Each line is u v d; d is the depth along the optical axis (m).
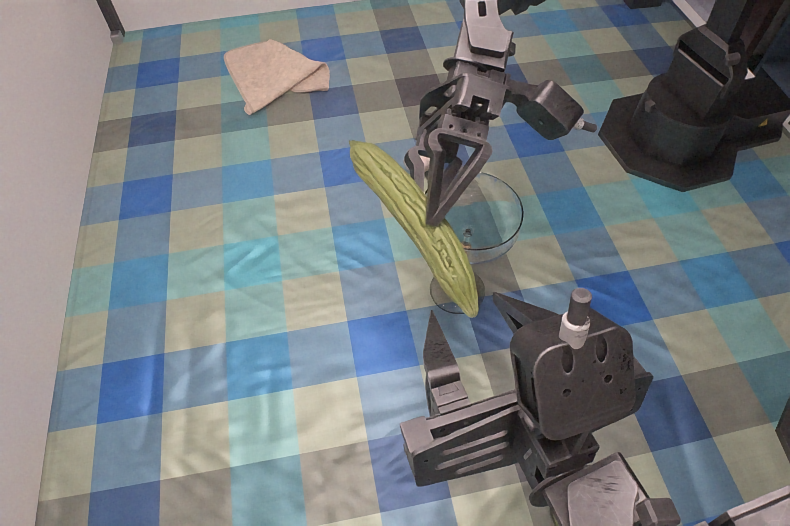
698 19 1.010
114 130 0.845
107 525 0.523
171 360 0.623
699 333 0.635
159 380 0.609
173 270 0.694
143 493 0.540
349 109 0.864
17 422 0.526
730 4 0.618
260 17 1.018
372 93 0.886
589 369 0.223
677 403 0.587
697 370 0.608
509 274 0.685
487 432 0.290
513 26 0.991
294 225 0.733
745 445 0.560
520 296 0.666
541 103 0.461
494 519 0.524
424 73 0.914
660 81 0.772
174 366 0.619
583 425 0.230
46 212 0.652
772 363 0.611
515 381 0.244
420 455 0.286
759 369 0.608
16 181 0.596
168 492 0.541
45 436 0.570
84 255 0.709
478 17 0.443
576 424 0.229
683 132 0.731
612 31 0.982
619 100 0.858
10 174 0.586
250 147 0.819
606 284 0.675
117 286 0.681
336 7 1.033
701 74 0.700
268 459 0.559
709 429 0.570
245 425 0.580
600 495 0.251
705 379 0.602
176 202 0.759
